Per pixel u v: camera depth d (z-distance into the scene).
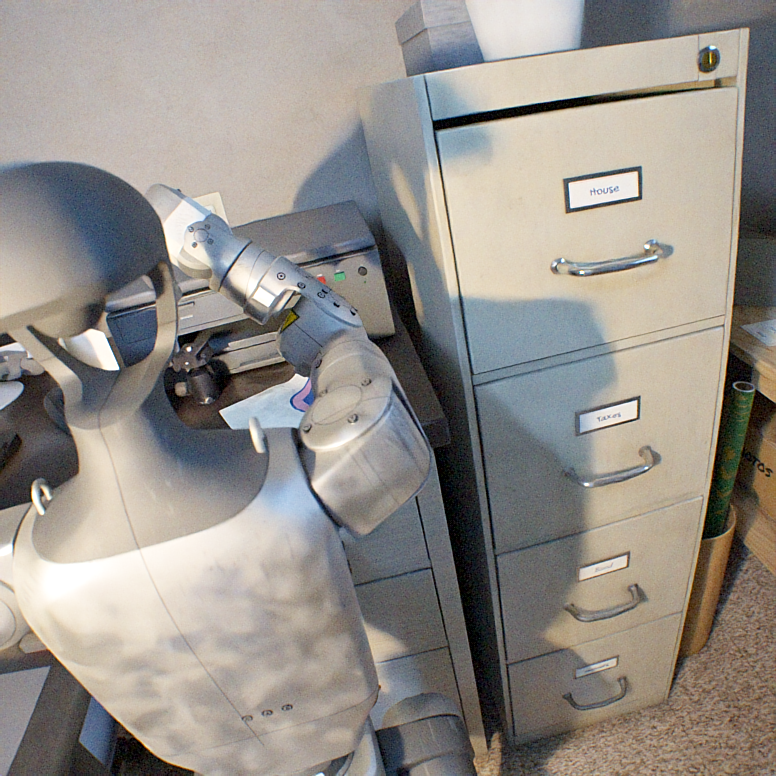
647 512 0.854
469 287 0.633
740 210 1.349
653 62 0.542
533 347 0.681
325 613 0.342
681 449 0.796
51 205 0.223
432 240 0.657
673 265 0.654
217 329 0.952
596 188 0.595
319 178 1.188
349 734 0.418
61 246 0.221
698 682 1.188
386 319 0.890
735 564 1.444
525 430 0.737
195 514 0.300
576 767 1.090
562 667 1.021
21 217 0.217
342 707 0.395
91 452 0.296
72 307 0.230
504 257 0.622
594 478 0.796
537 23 0.599
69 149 1.077
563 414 0.734
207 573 0.304
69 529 0.296
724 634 1.275
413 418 0.422
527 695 1.051
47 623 0.299
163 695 0.340
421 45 0.824
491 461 0.753
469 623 1.481
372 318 0.886
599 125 0.565
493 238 0.610
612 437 0.765
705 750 1.059
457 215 0.593
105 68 1.017
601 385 0.721
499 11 0.603
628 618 0.977
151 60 1.025
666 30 1.122
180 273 0.868
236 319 0.855
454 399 0.796
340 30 1.051
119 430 0.295
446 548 0.823
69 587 0.292
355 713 0.405
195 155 1.127
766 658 1.195
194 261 0.499
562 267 0.620
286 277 0.506
